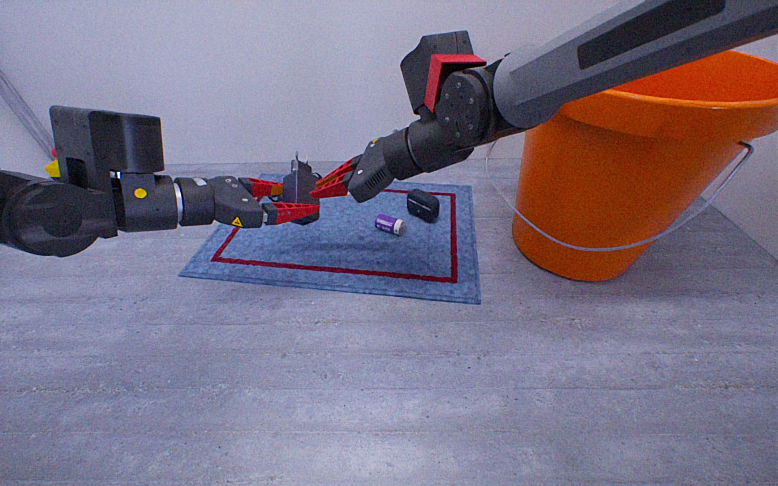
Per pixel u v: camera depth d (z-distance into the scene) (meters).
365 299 0.481
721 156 0.329
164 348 0.430
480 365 0.404
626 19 0.154
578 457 0.331
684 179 0.346
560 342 0.424
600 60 0.170
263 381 0.395
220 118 0.713
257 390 0.387
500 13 0.583
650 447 0.336
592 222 0.412
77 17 0.590
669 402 0.367
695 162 0.330
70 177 0.293
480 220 0.608
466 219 0.605
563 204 0.420
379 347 0.424
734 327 0.434
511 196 0.662
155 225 0.337
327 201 0.656
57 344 0.438
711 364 0.398
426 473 0.324
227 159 0.780
